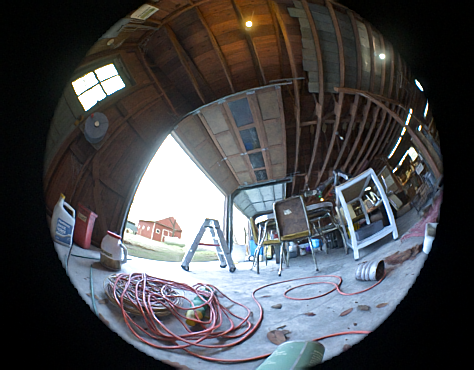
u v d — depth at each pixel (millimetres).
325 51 813
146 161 1181
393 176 1912
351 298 118
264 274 997
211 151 2559
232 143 2517
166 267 862
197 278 750
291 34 840
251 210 5798
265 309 275
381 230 422
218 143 2483
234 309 288
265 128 2206
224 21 626
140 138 1145
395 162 2756
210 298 281
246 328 147
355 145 2544
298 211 1143
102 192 557
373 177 595
